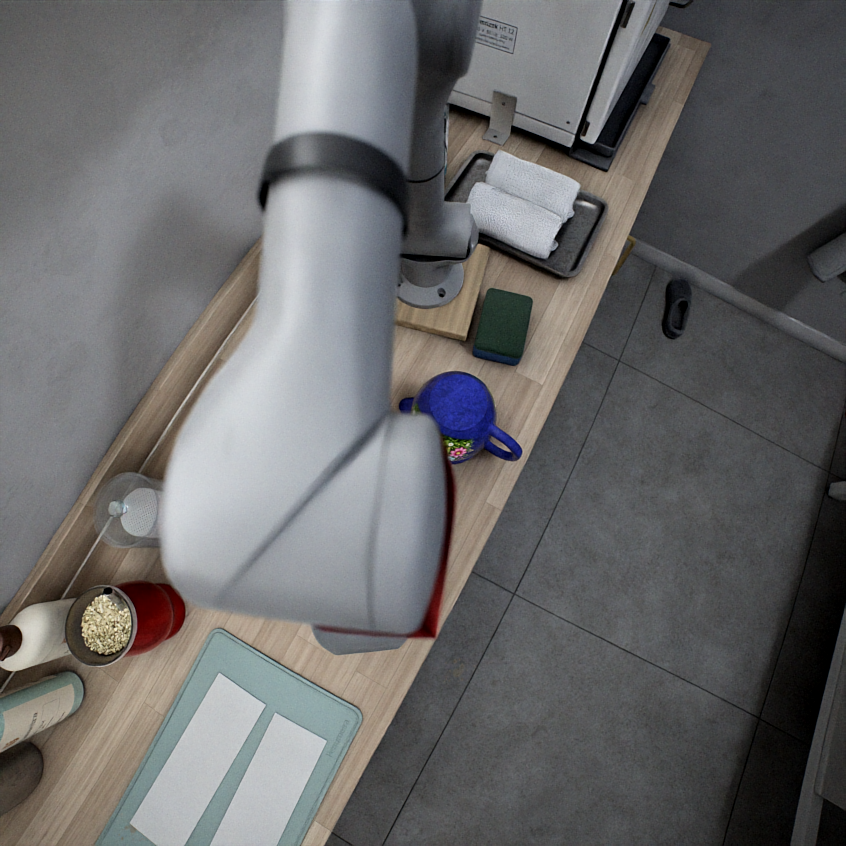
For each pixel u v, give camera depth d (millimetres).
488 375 592
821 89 922
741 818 1142
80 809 450
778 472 1424
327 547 99
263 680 487
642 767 1184
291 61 105
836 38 849
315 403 106
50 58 280
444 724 1232
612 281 1635
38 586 470
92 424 472
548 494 1419
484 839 1139
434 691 1259
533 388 586
